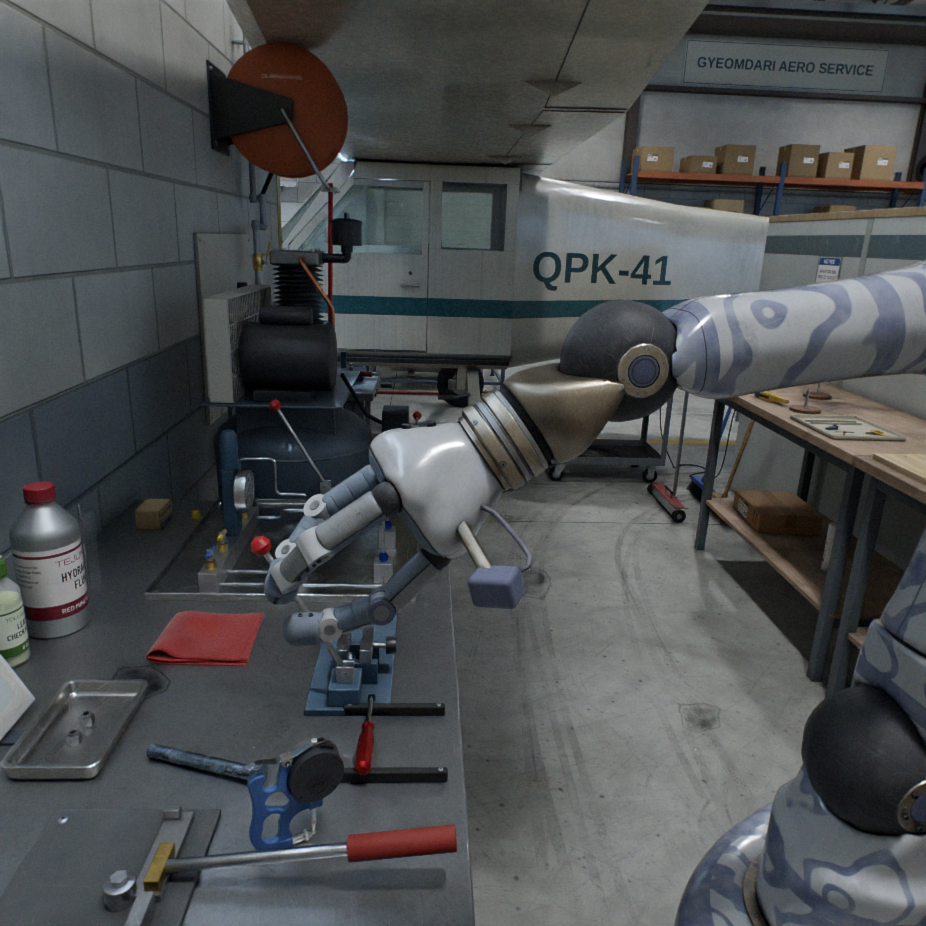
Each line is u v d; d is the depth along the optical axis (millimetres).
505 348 5047
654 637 2941
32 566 1045
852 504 2472
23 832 738
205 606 1193
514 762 2208
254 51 2138
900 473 2194
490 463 426
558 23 1916
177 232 1895
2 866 698
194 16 1999
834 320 435
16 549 1043
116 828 737
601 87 2572
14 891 663
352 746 879
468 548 407
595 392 414
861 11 9222
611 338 416
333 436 1804
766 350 429
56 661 1029
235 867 706
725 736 2359
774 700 2557
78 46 1340
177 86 1874
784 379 445
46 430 1252
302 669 1031
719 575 3519
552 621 3036
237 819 764
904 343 443
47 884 672
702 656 2816
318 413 1788
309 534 412
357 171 4669
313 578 1295
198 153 2057
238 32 2465
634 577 3465
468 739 2302
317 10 1871
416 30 1995
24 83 1163
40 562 1045
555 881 1802
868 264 3333
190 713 928
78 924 634
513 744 2286
